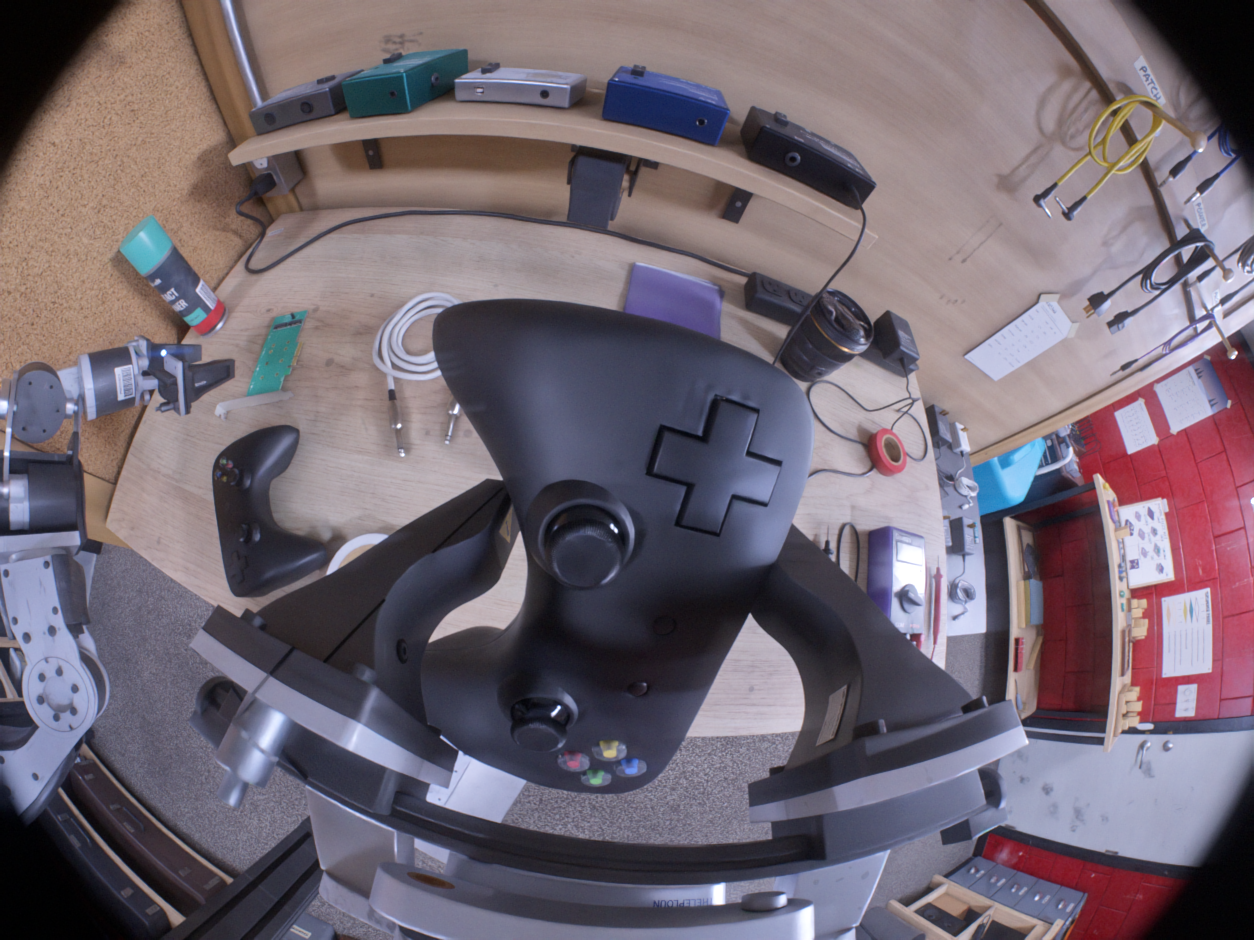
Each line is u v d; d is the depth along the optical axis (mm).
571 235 432
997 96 121
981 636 1370
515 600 283
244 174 267
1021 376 470
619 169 266
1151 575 557
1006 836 753
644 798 913
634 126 224
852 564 355
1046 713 950
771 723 285
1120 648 520
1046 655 1128
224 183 239
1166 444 552
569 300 391
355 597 58
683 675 85
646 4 163
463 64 202
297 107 157
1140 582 608
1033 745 951
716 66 219
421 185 380
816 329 342
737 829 907
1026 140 141
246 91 145
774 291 421
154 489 211
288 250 347
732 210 388
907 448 434
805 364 385
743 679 295
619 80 184
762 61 203
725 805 938
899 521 389
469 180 380
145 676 537
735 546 77
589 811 869
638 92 191
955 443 633
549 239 422
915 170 255
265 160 237
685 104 198
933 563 382
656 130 228
